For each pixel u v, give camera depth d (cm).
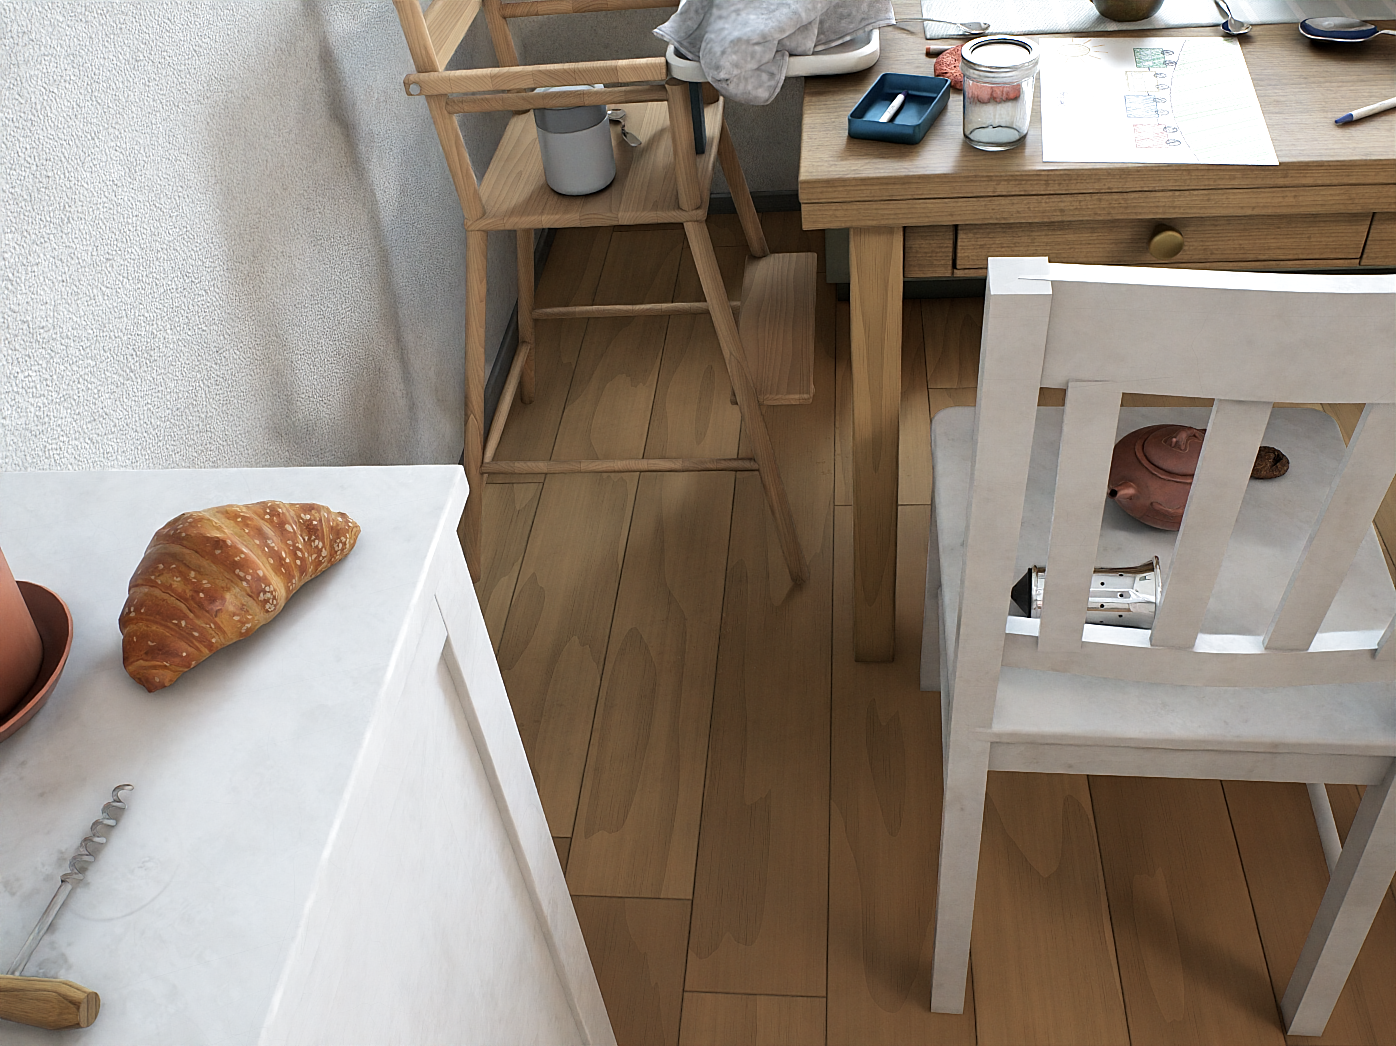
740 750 160.6
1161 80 125.0
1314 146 112.2
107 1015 49.4
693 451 206.8
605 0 162.1
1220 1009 129.0
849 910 142.2
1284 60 126.1
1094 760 106.5
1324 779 104.4
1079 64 129.6
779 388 164.7
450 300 199.9
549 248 260.3
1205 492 79.7
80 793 58.0
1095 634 94.6
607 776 159.6
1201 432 117.9
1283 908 136.6
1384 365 69.0
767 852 149.0
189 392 120.7
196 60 121.8
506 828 88.7
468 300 158.9
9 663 60.6
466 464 173.9
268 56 137.2
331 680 61.8
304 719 60.1
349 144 159.7
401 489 72.4
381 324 170.5
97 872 54.6
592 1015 113.2
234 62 129.5
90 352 104.7
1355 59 124.9
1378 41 127.6
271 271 138.1
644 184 154.3
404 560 67.9
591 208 151.0
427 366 188.9
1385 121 114.5
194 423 121.6
